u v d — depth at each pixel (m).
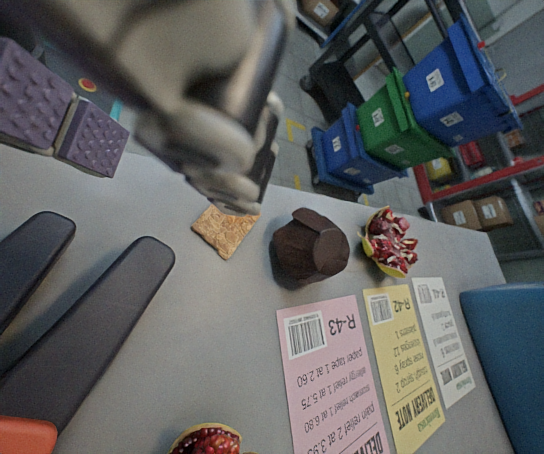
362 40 2.245
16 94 0.069
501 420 0.535
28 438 0.126
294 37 2.399
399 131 1.375
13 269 0.146
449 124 1.356
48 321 0.171
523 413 0.511
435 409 0.408
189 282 0.234
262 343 0.260
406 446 0.342
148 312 0.207
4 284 0.142
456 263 0.670
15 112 0.069
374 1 1.639
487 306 0.561
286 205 0.343
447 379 0.458
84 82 0.861
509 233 2.849
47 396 0.136
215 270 0.253
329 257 0.271
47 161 0.197
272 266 0.298
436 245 0.624
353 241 0.413
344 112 1.659
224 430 0.181
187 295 0.229
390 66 1.753
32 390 0.134
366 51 2.507
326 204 0.399
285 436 0.246
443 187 3.081
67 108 0.087
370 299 0.393
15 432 0.124
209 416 0.211
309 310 0.311
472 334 0.576
